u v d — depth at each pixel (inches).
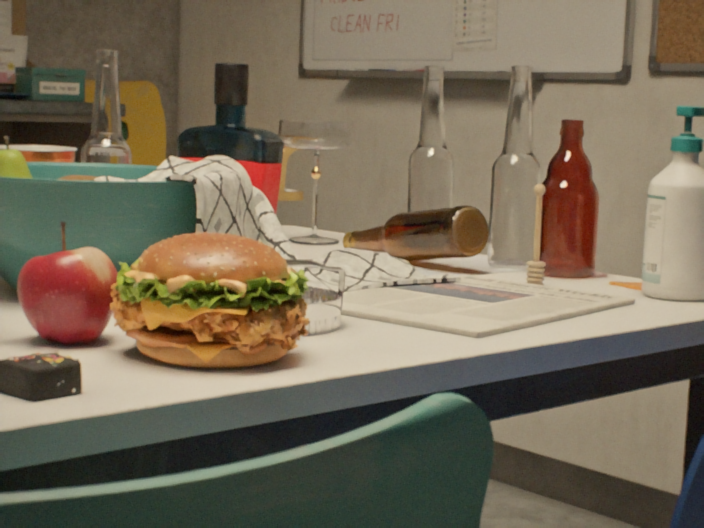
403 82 130.78
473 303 46.91
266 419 33.09
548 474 119.32
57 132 136.65
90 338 37.44
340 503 19.57
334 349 38.34
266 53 147.23
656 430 110.15
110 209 42.97
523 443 121.52
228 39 152.48
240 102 60.69
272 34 146.21
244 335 34.14
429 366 37.11
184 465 33.78
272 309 34.89
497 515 113.75
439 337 41.02
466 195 125.16
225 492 17.67
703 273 50.93
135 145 154.40
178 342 34.45
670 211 50.63
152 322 34.79
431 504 21.70
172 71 160.02
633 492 112.21
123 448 30.22
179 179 43.61
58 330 36.78
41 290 36.41
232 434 34.77
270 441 35.74
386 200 133.68
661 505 110.10
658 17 106.95
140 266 35.50
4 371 30.94
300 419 36.41
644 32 108.71
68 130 134.90
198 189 43.46
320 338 40.04
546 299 48.61
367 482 19.90
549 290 51.09
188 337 34.83
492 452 22.98
